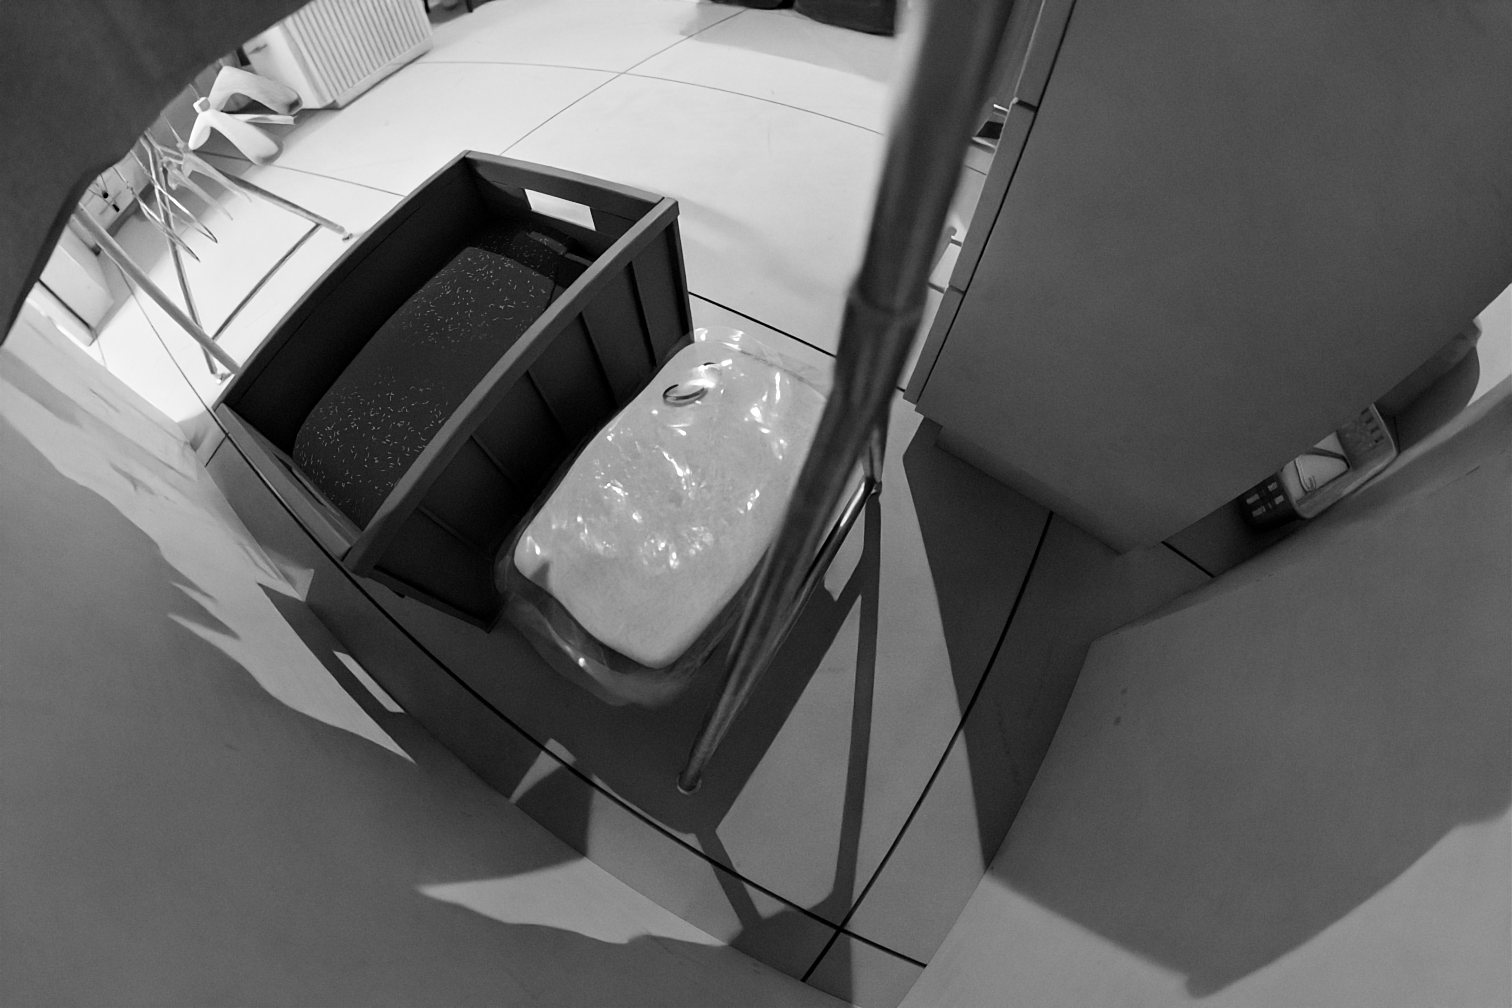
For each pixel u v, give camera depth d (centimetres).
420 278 60.3
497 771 53.8
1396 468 42.5
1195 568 59.8
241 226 98.6
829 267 78.5
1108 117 24.1
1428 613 13.8
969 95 7.5
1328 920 11.4
